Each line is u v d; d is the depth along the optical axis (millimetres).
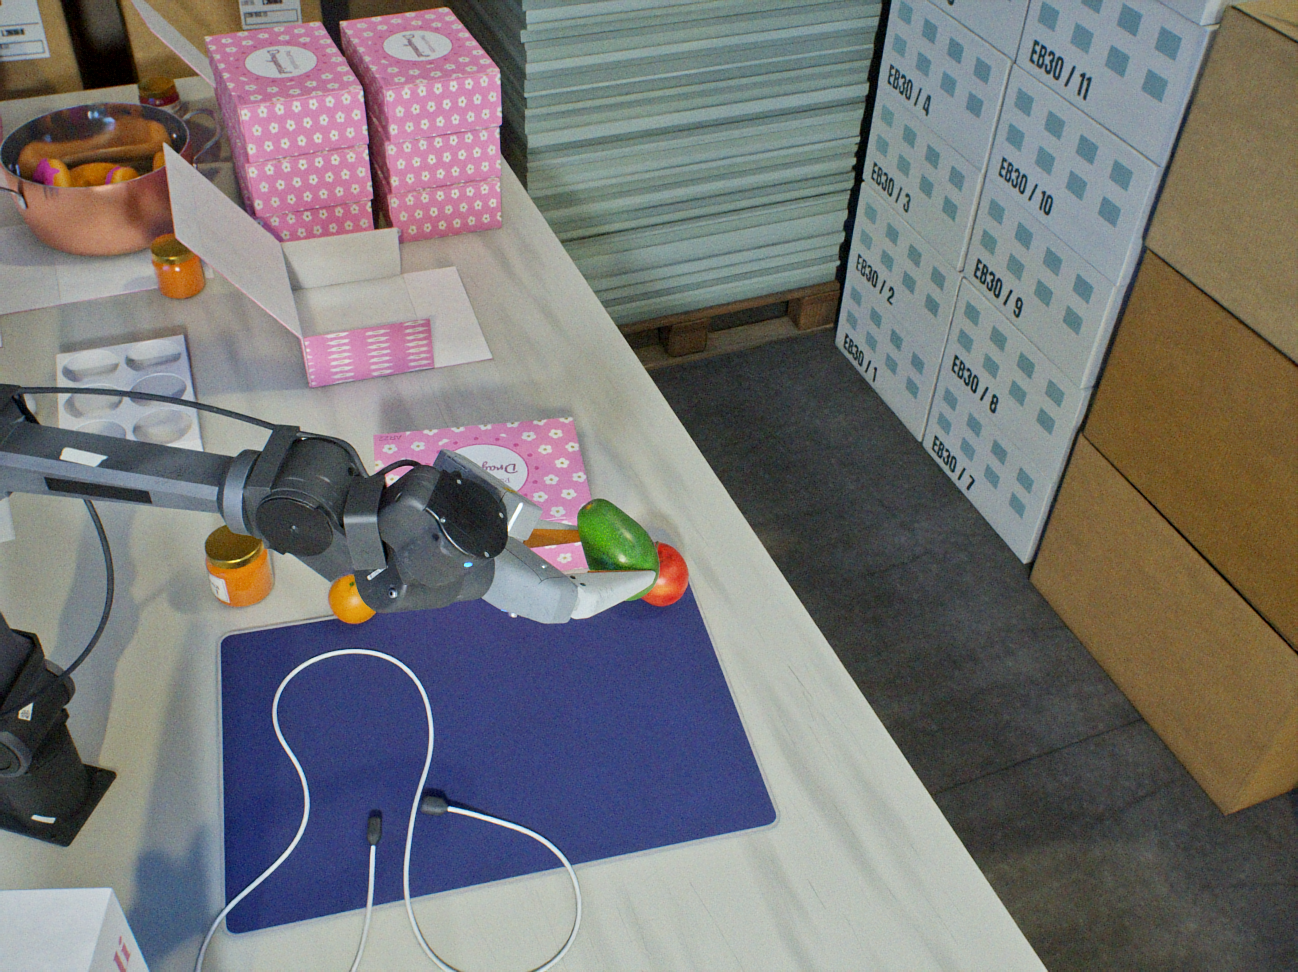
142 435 1522
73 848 1123
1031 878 2137
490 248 1858
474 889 1109
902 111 2703
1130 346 2190
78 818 1140
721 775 1206
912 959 1083
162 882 1103
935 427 2871
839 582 2615
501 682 1275
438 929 1083
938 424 2856
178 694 1249
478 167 1829
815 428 2973
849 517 2758
